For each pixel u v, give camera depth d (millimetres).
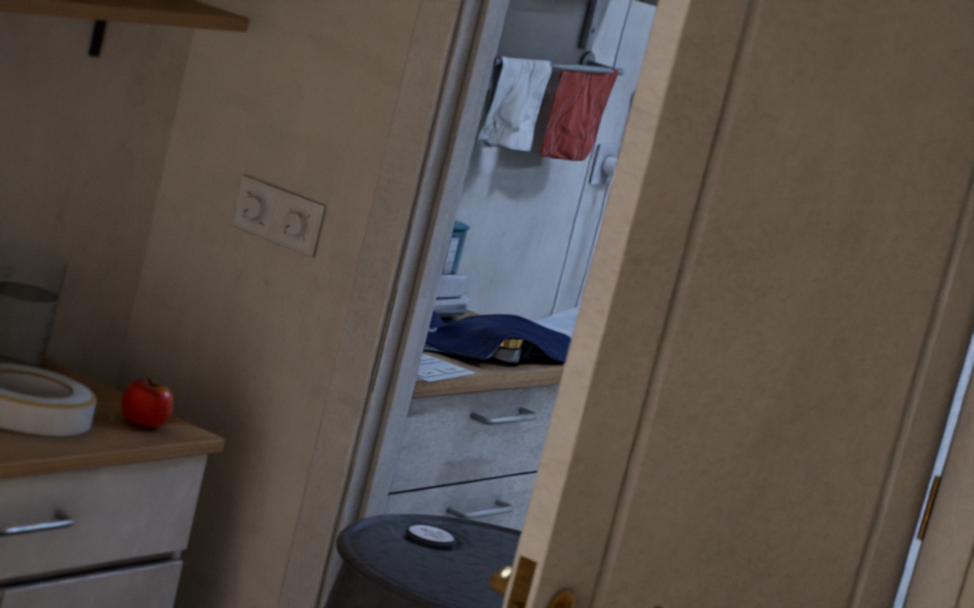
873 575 3378
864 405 3189
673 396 2785
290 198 4006
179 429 3767
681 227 2676
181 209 4141
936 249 3211
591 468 2688
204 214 4115
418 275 3936
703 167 2673
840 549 3271
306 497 4011
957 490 3408
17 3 3476
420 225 3904
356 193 3947
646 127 2577
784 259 2890
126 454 3607
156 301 4180
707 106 2639
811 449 3107
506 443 4364
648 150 2577
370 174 3930
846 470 3208
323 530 3996
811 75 2801
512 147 4782
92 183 4034
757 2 2663
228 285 4095
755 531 3056
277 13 4014
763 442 2996
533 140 4994
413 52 3858
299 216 3986
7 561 3491
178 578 3808
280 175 4026
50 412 3567
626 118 5241
